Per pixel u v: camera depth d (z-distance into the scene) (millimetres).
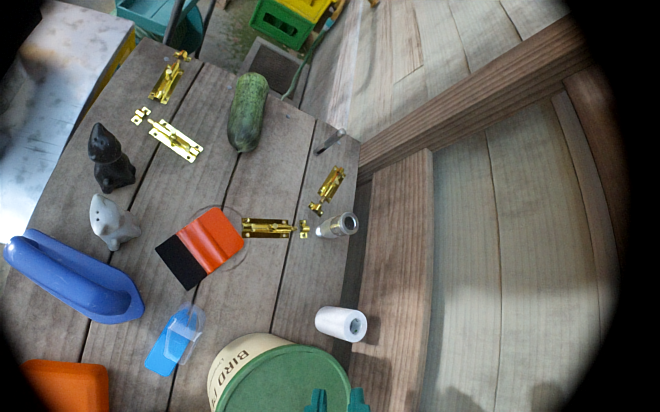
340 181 473
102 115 295
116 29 373
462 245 359
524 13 341
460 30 490
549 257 242
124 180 281
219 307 317
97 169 245
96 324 240
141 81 333
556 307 217
